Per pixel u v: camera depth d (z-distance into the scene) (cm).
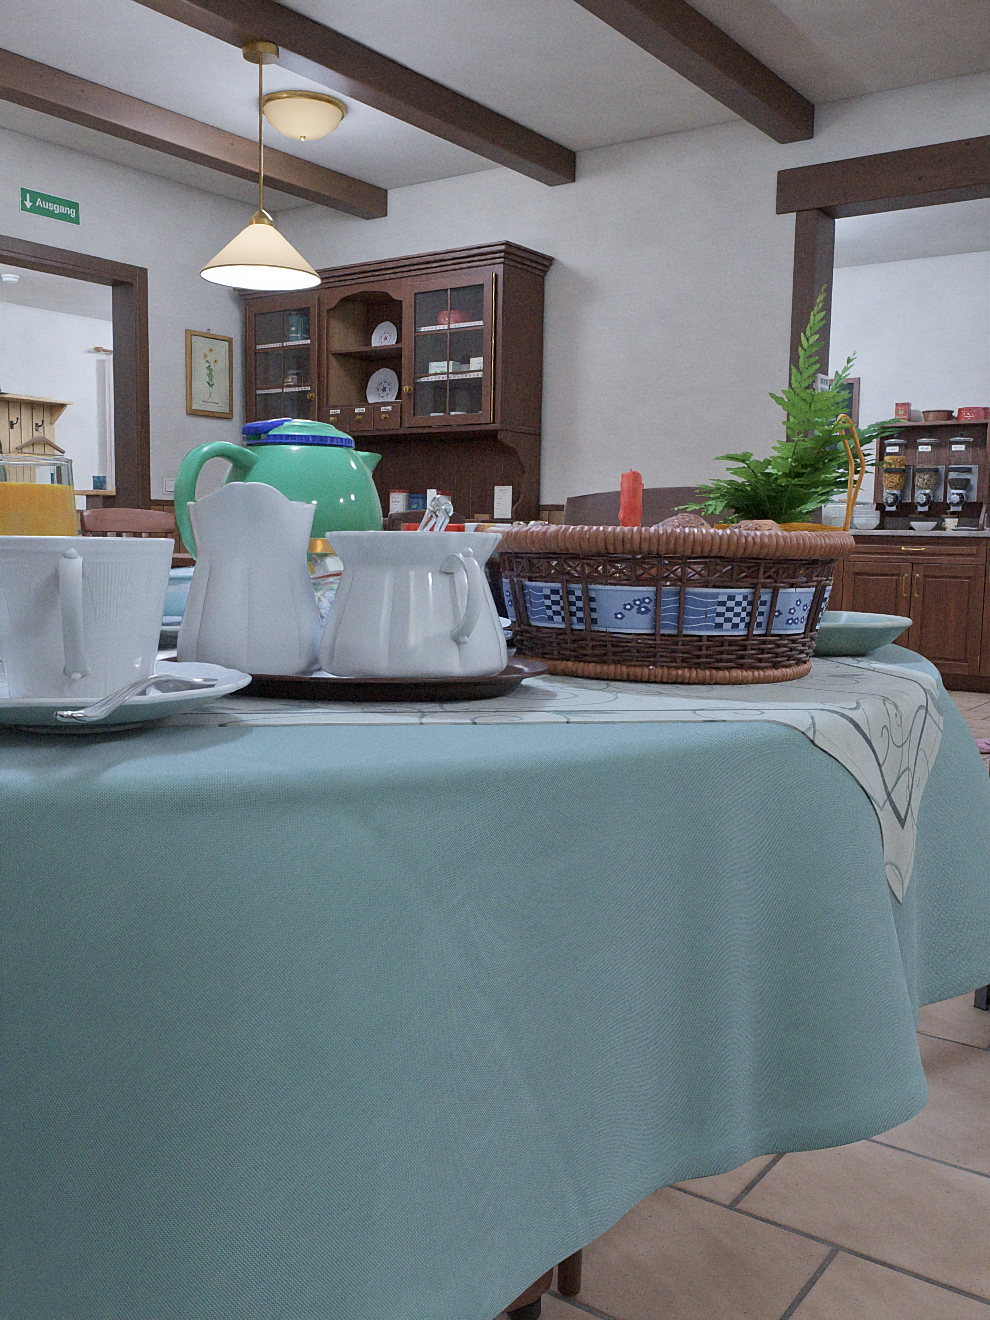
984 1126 173.6
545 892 46.9
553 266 553.9
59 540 47.4
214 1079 38.5
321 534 116.8
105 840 40.7
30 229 537.2
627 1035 50.4
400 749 48.0
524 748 48.7
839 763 59.0
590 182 539.3
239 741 49.2
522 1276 44.8
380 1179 39.5
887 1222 148.7
